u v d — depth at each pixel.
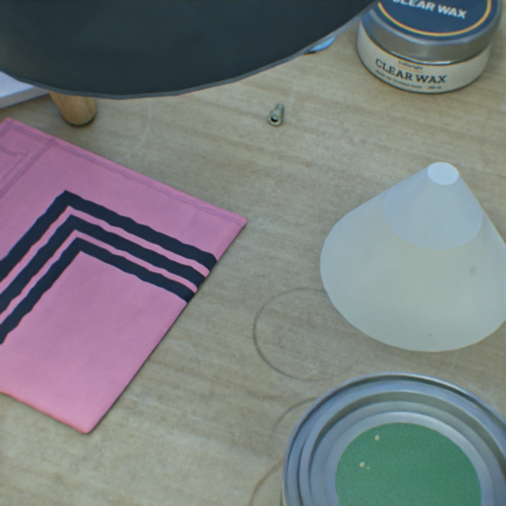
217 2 0.309
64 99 0.749
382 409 0.497
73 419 0.625
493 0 0.804
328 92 0.810
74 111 0.761
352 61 0.832
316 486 0.472
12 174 0.743
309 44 0.327
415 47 0.778
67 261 0.698
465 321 0.666
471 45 0.781
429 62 0.787
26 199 0.729
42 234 0.711
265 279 0.700
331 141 0.779
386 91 0.813
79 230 0.714
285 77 0.819
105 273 0.693
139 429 0.629
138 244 0.708
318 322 0.680
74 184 0.739
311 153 0.771
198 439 0.626
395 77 0.807
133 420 0.633
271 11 0.314
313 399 0.645
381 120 0.794
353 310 0.678
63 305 0.676
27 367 0.647
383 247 0.659
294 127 0.786
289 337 0.672
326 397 0.494
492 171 0.765
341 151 0.773
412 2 0.800
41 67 0.336
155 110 0.793
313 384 0.652
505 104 0.808
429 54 0.780
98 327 0.667
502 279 0.680
